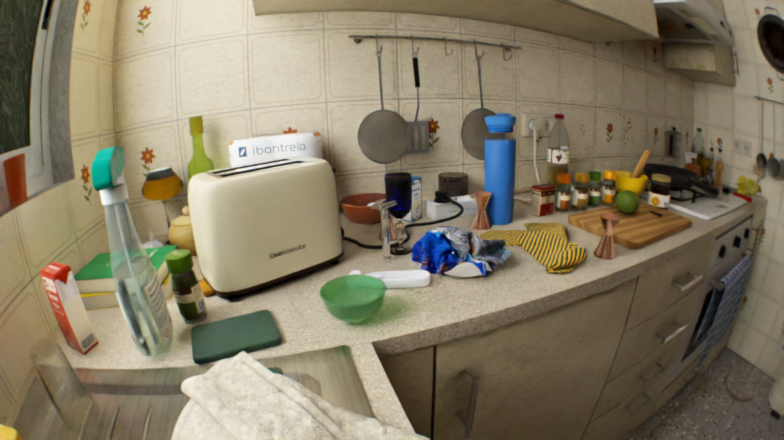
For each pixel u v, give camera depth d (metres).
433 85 0.973
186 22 0.710
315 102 0.887
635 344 0.688
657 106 1.320
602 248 0.612
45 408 0.203
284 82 0.846
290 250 0.561
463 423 0.506
